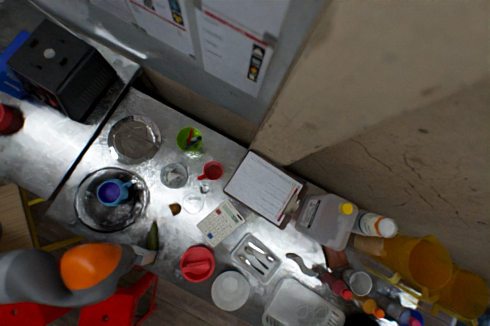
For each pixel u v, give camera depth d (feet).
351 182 3.868
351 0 0.789
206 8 1.717
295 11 1.379
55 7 3.148
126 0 2.137
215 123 4.664
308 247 3.301
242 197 3.228
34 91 2.869
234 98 3.019
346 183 4.055
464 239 3.714
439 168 2.185
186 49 2.430
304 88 1.394
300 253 3.277
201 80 3.003
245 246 3.204
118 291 4.056
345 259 3.235
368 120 1.370
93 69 2.921
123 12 2.367
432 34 0.761
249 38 1.790
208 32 1.975
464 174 2.076
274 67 1.988
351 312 3.228
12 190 3.570
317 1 1.255
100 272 1.916
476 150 1.721
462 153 1.829
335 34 0.942
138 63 3.619
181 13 1.916
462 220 3.050
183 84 3.464
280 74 2.039
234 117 3.756
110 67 3.166
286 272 3.218
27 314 3.808
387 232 2.429
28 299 1.865
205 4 1.686
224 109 3.637
